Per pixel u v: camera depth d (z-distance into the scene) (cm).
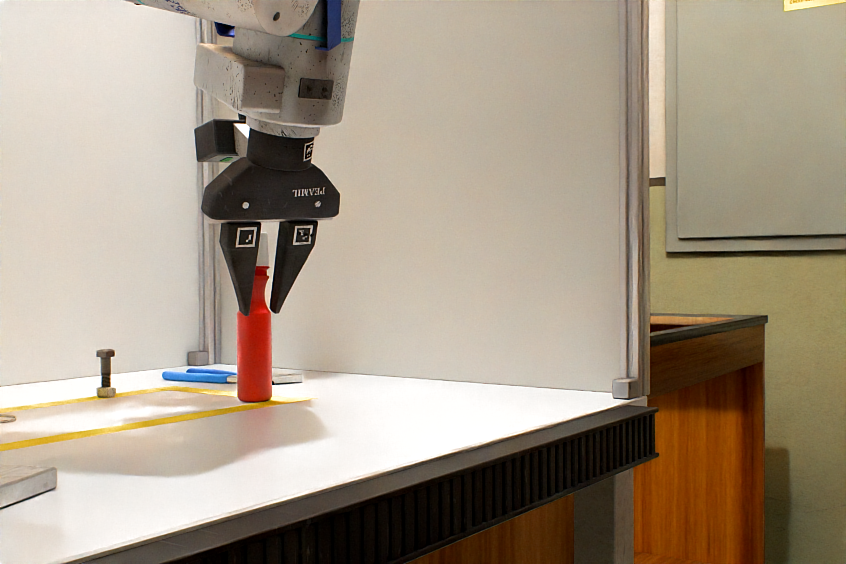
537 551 127.3
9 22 104.4
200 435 72.2
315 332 117.1
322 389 99.1
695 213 214.1
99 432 73.7
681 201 215.8
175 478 57.4
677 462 196.9
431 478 58.3
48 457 64.1
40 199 107.5
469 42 103.7
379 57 110.7
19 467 54.6
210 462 62.1
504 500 65.6
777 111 203.7
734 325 169.1
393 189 109.9
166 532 46.0
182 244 123.8
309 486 55.0
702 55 212.5
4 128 104.0
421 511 57.6
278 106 77.6
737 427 190.3
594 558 90.6
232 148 88.4
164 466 60.9
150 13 119.6
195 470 59.6
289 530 48.3
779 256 205.9
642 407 87.0
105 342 114.5
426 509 58.5
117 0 115.7
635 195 91.0
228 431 73.9
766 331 207.7
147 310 119.4
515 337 101.1
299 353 118.6
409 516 56.6
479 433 72.2
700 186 213.3
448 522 59.9
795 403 204.6
